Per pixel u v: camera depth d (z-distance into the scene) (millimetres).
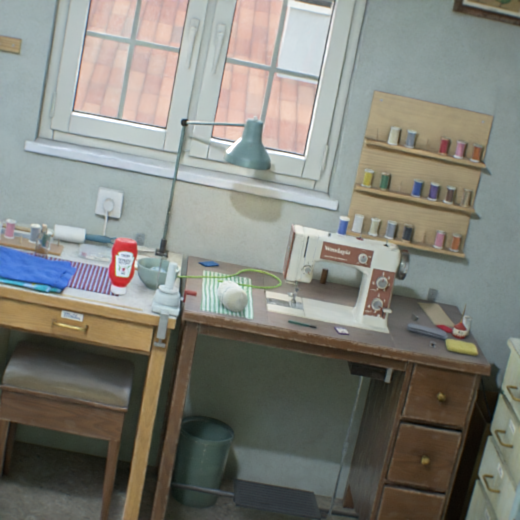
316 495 4339
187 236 4073
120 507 3964
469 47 3929
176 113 4013
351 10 3938
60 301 3446
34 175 4001
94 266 3756
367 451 4031
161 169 3988
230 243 4084
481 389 4255
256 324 3577
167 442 3708
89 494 4002
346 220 3736
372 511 3793
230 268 4040
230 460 4299
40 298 3442
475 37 3920
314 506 3929
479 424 3991
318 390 4236
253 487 3997
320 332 3616
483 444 3940
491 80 3960
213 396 4231
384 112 3967
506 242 4112
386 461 3748
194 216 4055
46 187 4013
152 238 4071
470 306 4170
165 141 4038
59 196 4023
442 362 3627
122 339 3500
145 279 3640
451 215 4068
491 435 3933
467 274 4138
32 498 3893
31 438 4255
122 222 4053
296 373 4217
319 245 3705
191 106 4031
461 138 3998
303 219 4069
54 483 4021
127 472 4210
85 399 3616
